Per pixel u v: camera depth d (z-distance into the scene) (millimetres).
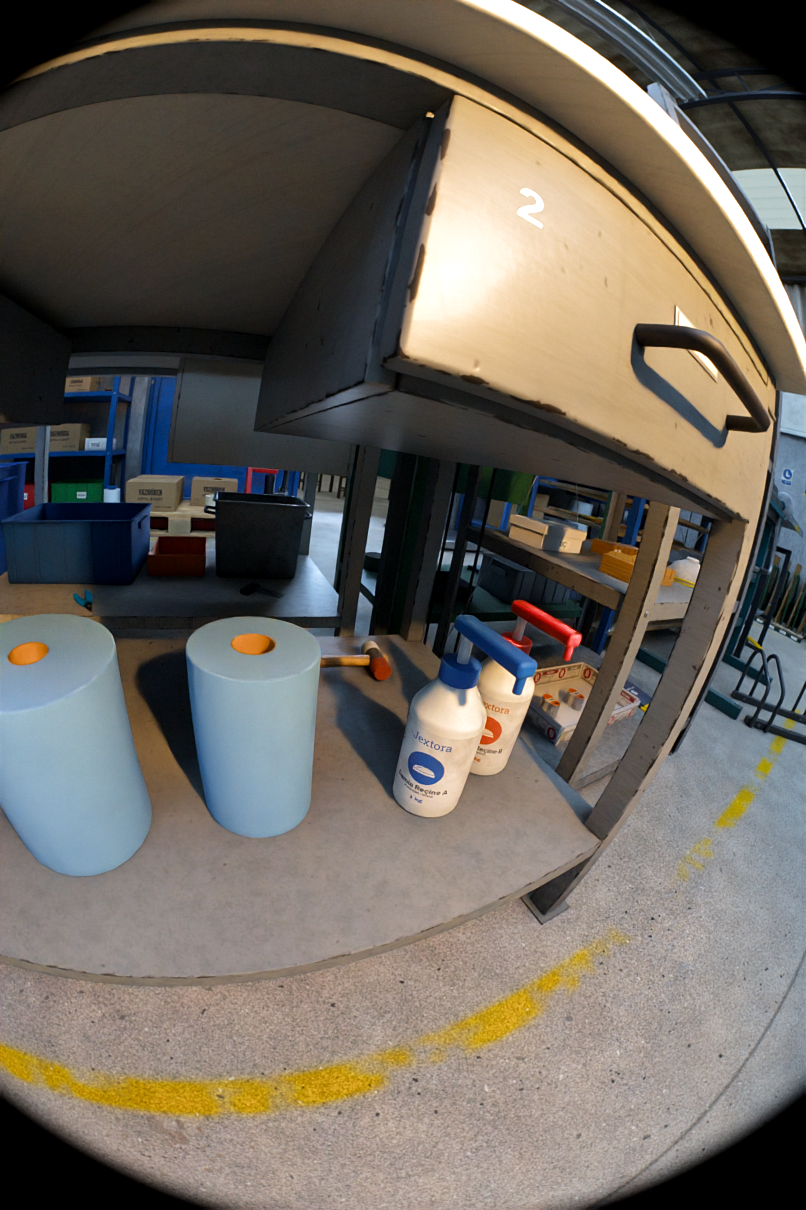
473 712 383
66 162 64
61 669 224
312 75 52
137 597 815
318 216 202
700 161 68
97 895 212
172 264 260
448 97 66
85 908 193
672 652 340
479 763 490
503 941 409
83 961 144
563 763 602
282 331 358
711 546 301
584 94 53
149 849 285
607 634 1429
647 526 479
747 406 141
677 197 97
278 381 329
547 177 88
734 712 1082
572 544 813
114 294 303
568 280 110
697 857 531
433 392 128
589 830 408
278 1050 216
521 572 1238
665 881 489
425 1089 187
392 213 100
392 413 183
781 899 359
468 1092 181
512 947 398
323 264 200
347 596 930
